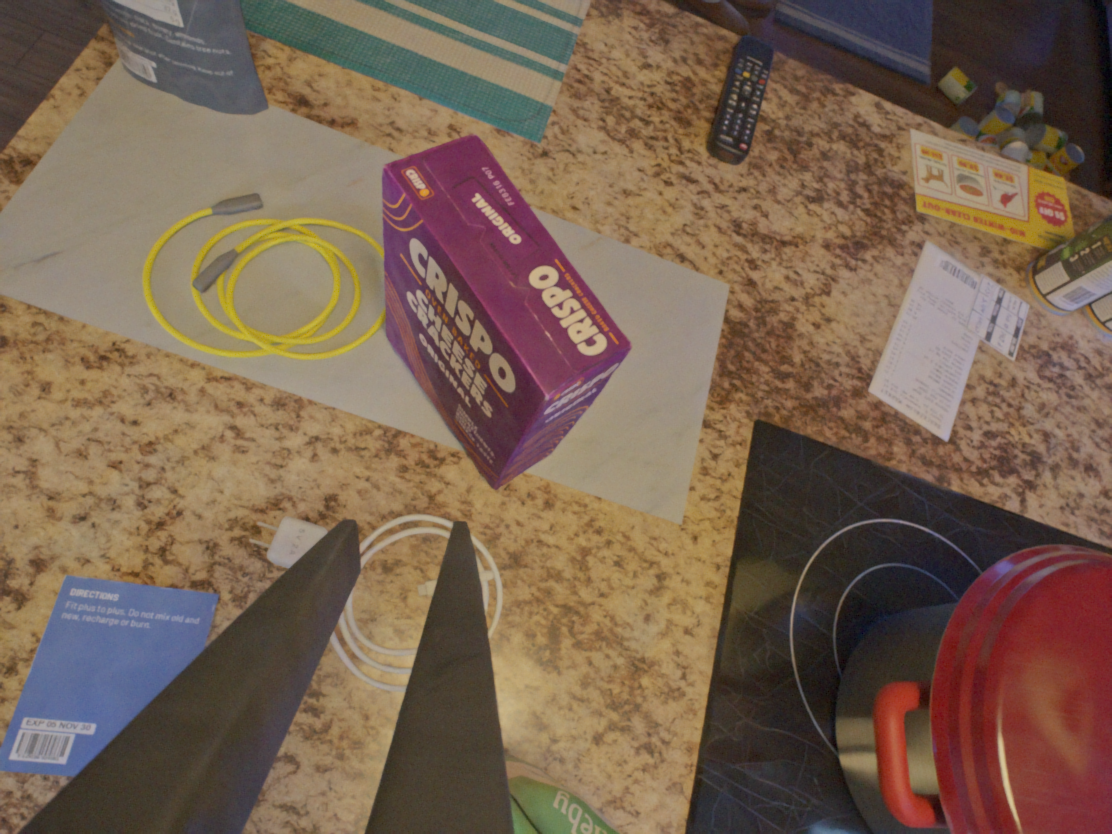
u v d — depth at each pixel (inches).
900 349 27.32
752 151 29.04
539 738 19.22
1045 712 15.09
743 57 29.68
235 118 23.42
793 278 27.21
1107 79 103.25
